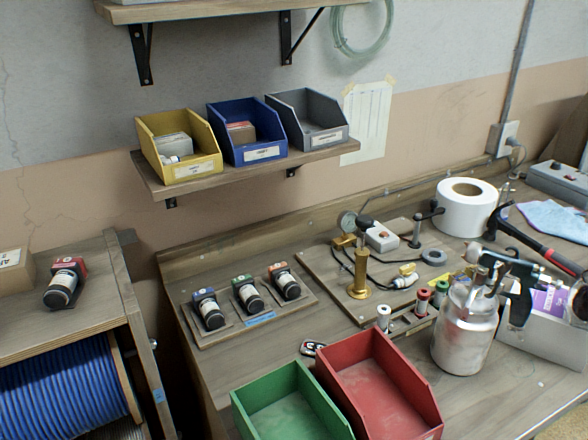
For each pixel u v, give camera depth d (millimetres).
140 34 767
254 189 1042
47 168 800
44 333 645
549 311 773
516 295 682
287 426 696
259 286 978
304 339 857
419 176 1268
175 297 972
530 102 1398
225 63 867
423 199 1320
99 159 837
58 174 814
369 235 1084
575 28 1334
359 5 949
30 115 748
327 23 932
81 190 848
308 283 1001
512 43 1232
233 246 1054
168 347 1145
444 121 1247
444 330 745
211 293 891
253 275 1031
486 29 1160
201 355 829
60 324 660
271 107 892
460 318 710
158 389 782
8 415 701
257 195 1054
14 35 686
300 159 813
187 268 1019
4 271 696
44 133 771
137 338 707
